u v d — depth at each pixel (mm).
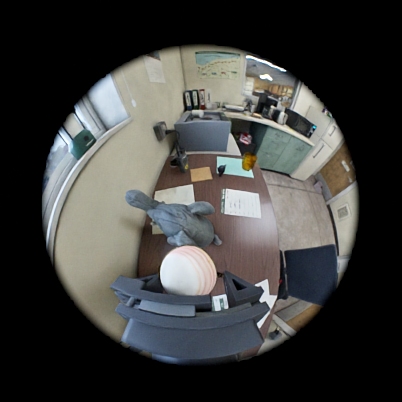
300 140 647
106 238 197
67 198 74
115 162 221
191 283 68
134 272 298
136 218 365
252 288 59
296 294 242
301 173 1123
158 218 194
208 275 78
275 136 783
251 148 1124
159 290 70
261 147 1011
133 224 343
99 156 152
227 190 453
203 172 511
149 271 310
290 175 1341
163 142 543
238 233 362
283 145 850
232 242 348
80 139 79
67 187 68
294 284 297
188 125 458
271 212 385
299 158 910
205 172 510
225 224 383
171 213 190
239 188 455
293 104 448
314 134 483
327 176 873
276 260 286
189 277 69
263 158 1177
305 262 277
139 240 376
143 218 419
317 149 555
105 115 149
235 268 301
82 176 111
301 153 813
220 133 498
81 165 97
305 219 975
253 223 373
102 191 188
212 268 86
